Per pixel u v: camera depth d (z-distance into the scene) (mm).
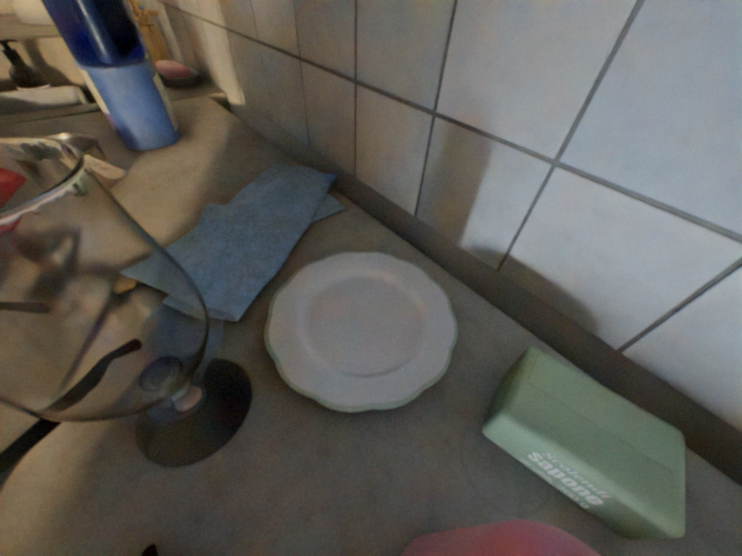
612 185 215
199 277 284
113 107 417
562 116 217
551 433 174
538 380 196
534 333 334
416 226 403
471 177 298
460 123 283
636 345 252
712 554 175
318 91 422
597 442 172
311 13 362
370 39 314
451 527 176
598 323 268
